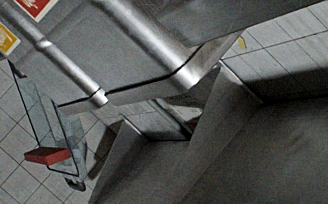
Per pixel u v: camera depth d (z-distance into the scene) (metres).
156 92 0.597
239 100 1.340
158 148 2.140
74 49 0.692
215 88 1.327
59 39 0.701
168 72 0.550
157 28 0.536
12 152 2.511
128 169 2.233
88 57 0.679
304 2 0.293
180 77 0.542
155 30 0.536
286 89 1.224
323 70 1.069
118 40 0.570
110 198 2.141
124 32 0.544
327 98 1.117
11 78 2.523
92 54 0.660
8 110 2.515
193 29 0.400
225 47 0.545
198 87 1.540
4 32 0.860
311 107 1.142
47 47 0.803
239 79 1.327
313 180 0.947
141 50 0.550
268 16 0.325
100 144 2.601
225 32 0.373
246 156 1.209
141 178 2.040
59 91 0.926
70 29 0.641
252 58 1.218
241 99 1.341
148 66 0.571
